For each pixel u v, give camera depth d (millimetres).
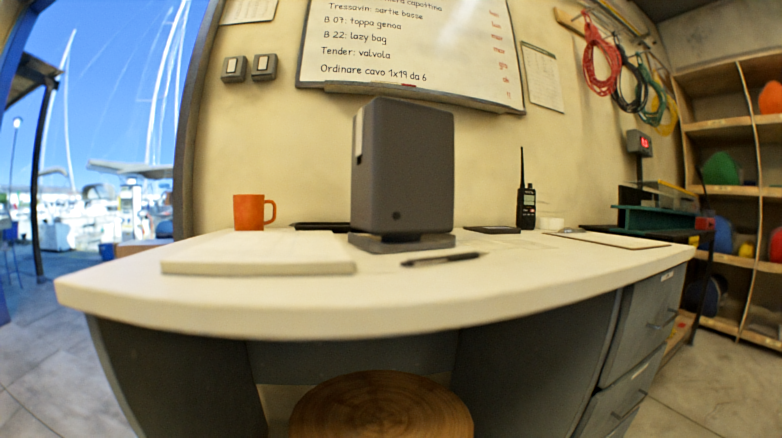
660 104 837
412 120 383
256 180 694
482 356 668
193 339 382
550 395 394
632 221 675
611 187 1003
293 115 700
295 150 711
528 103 858
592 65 851
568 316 392
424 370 804
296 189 721
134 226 2841
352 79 704
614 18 916
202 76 599
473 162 825
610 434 360
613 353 299
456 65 765
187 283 194
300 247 328
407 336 778
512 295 210
